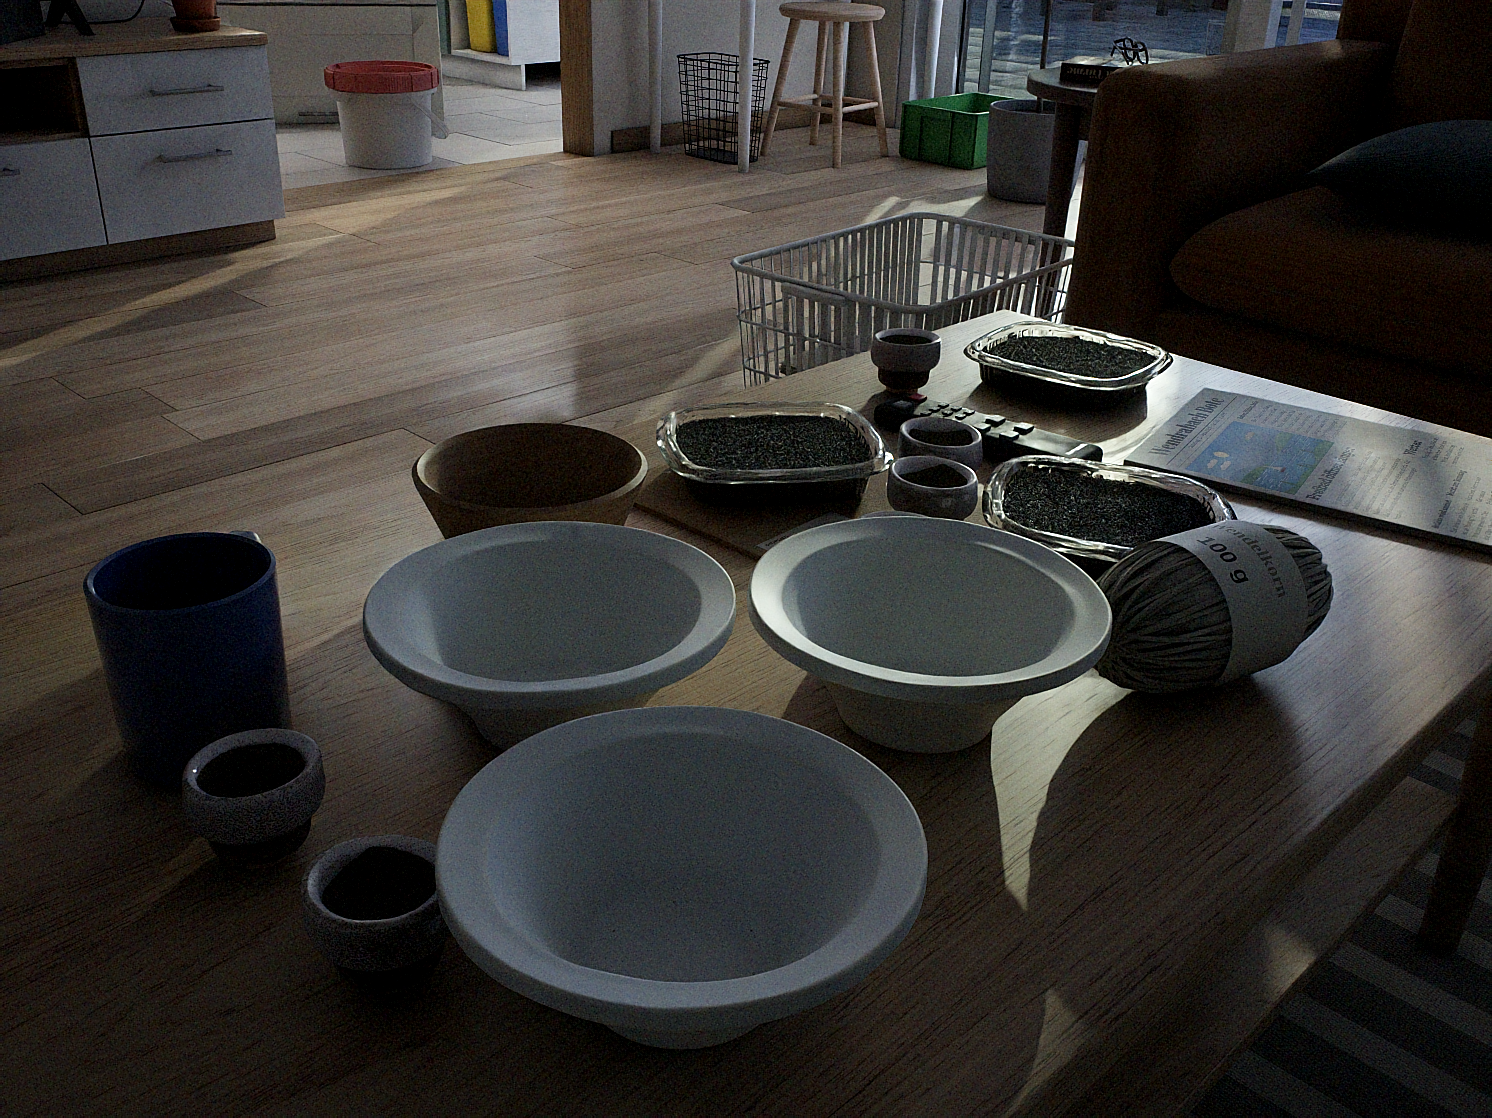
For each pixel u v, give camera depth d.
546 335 2.706
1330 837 0.652
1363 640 0.797
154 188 3.029
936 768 0.672
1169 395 1.168
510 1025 0.516
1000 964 0.552
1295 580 0.714
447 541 0.728
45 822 0.617
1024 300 2.237
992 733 0.701
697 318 2.835
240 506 1.961
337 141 4.495
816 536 0.745
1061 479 0.931
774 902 0.553
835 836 0.540
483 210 3.661
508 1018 0.519
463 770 0.660
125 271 3.040
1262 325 1.838
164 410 2.289
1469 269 1.629
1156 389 1.181
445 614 0.702
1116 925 0.574
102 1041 0.504
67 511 1.932
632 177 4.100
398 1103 0.483
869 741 0.691
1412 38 2.086
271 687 0.644
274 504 1.970
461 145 4.495
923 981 0.542
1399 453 1.046
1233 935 0.594
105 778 0.647
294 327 2.711
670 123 4.556
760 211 3.737
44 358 2.506
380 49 4.734
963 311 2.114
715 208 3.758
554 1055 0.504
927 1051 0.510
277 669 0.647
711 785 0.574
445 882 0.484
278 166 3.211
